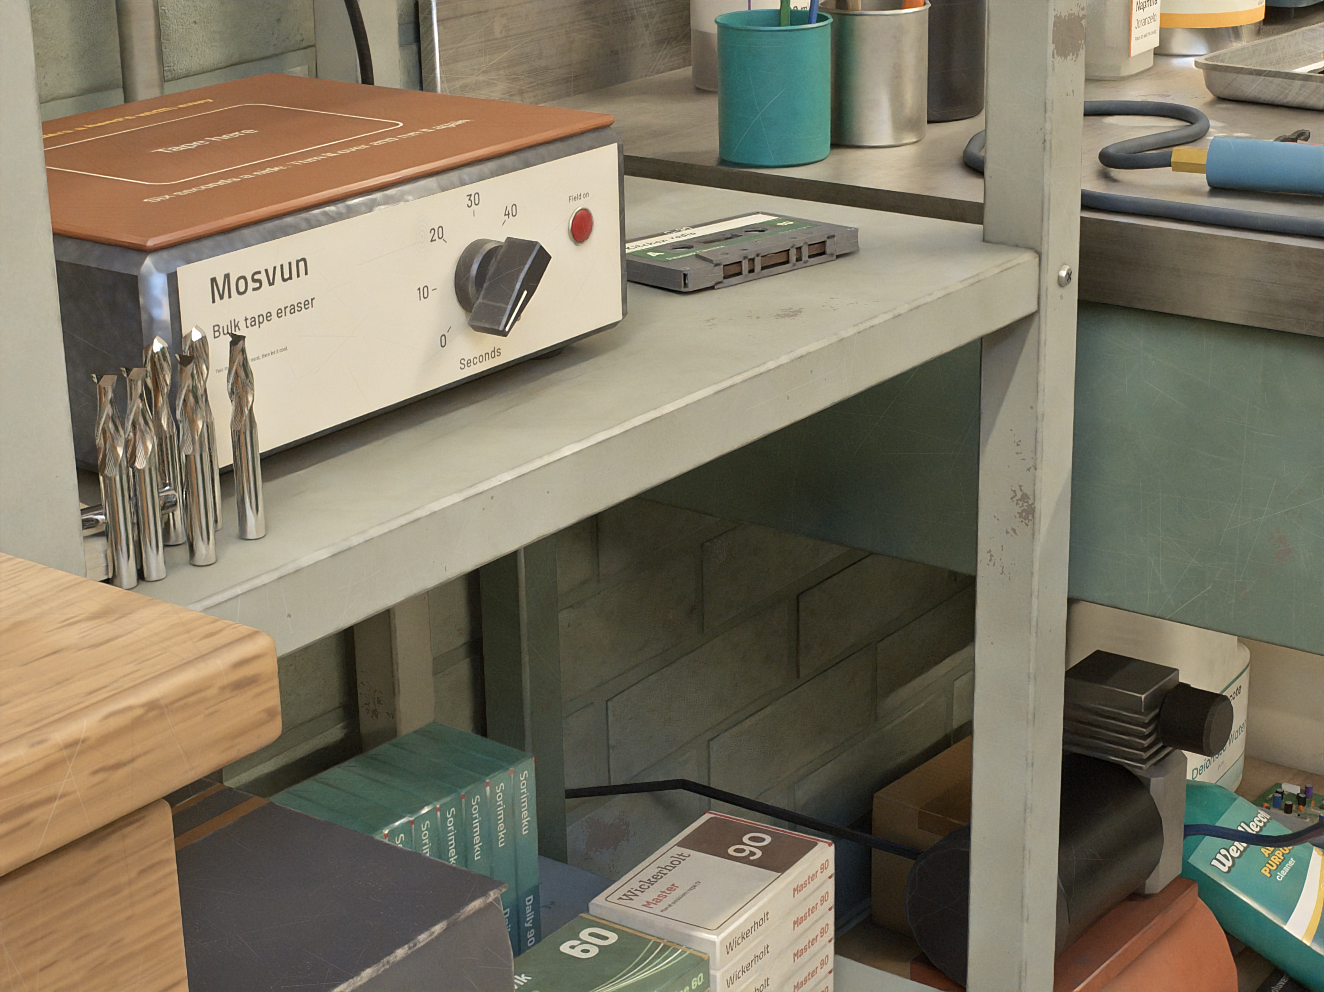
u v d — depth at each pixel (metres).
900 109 1.335
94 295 0.771
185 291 0.765
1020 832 1.176
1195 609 1.222
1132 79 1.516
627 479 0.873
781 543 1.810
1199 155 1.232
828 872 1.232
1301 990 1.813
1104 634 2.013
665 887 1.191
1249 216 1.151
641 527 1.667
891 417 1.297
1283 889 1.805
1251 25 1.595
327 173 0.840
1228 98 1.445
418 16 1.407
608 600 1.653
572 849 1.672
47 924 0.525
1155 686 1.564
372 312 0.834
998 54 1.070
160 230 0.767
